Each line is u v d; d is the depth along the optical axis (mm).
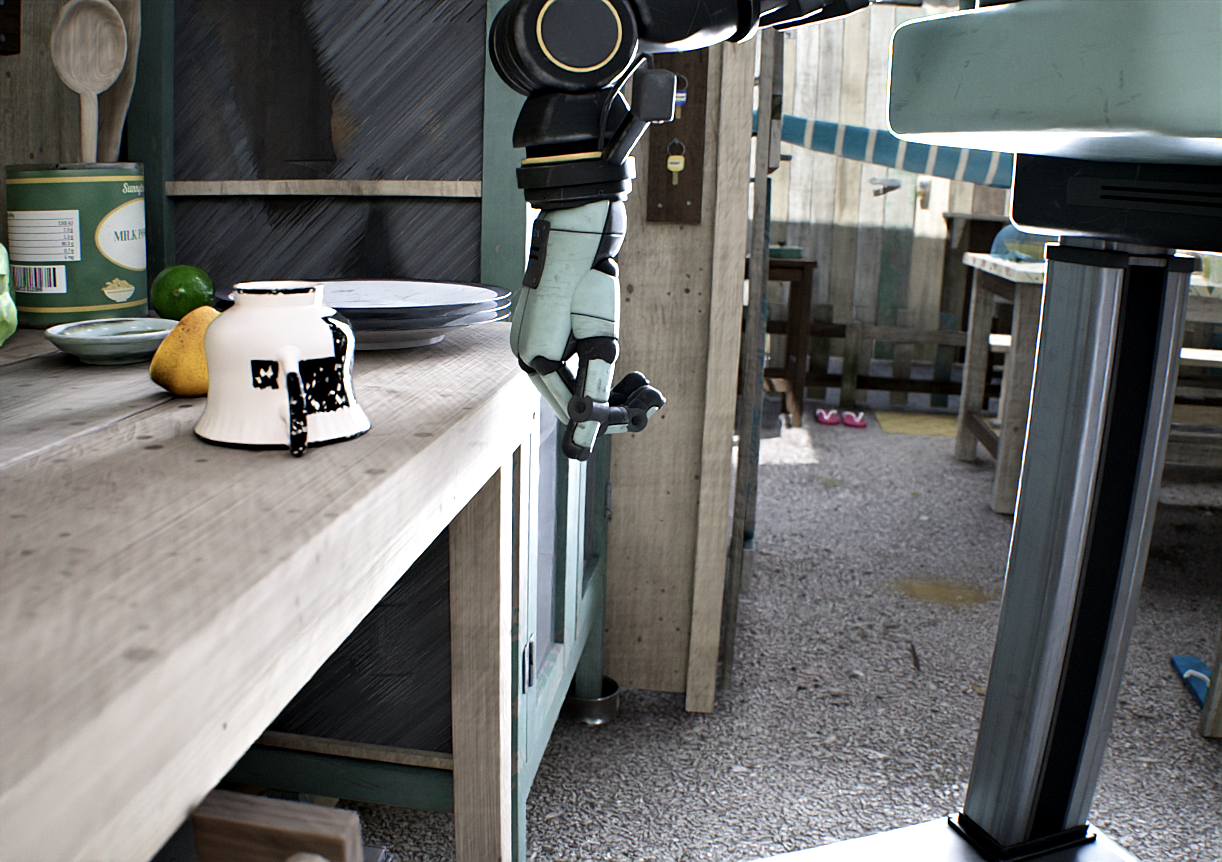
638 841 1520
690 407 1811
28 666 253
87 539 349
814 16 610
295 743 1192
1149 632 2296
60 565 324
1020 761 1040
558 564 1396
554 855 1479
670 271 1758
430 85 997
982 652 2195
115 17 801
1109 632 1025
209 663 286
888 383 4659
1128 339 937
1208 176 740
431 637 1145
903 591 2534
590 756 1759
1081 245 937
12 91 881
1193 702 1952
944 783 1684
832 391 5052
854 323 4567
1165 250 941
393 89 1002
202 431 488
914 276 5783
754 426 2053
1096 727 1061
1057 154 799
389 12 984
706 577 1858
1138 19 512
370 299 862
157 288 832
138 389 603
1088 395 939
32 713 230
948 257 5732
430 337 777
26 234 815
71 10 781
